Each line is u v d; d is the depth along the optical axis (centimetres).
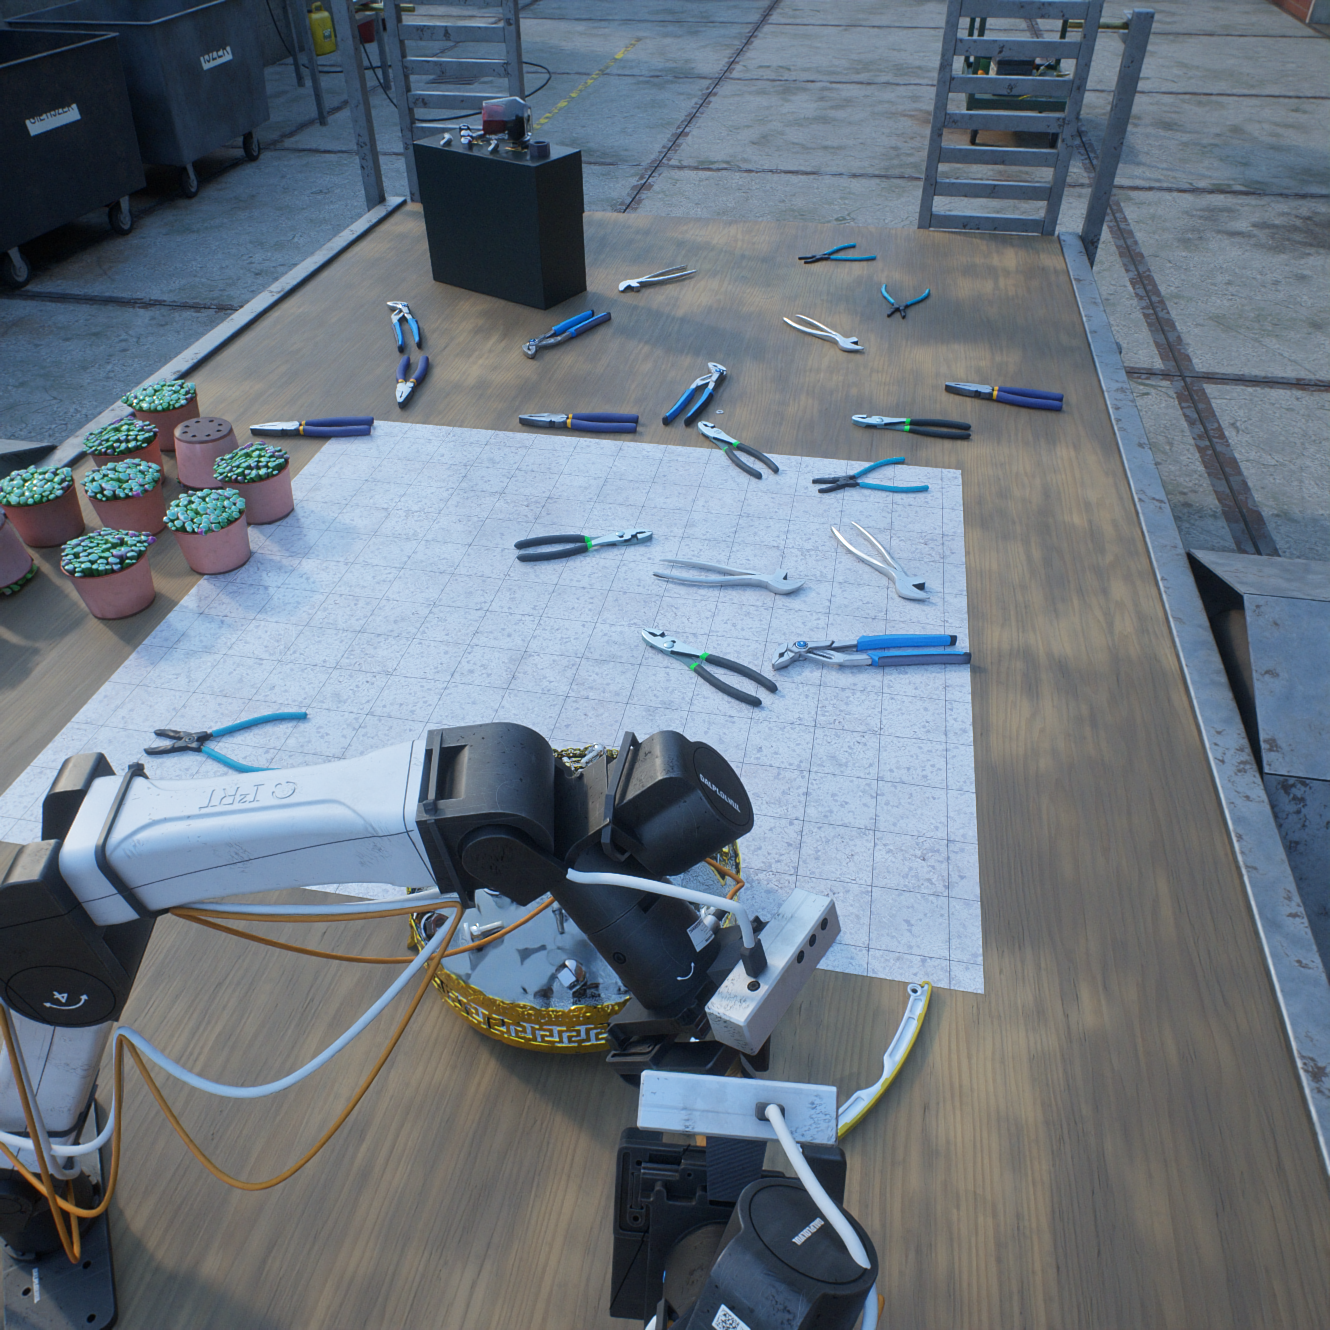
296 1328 75.9
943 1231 80.7
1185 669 130.2
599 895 57.9
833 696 128.3
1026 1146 85.7
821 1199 41.3
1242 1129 86.7
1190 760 119.6
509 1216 81.8
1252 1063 91.2
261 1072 91.1
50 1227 77.2
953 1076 90.4
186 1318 76.4
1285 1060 91.4
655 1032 59.2
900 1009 95.4
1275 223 429.9
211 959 100.0
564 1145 86.0
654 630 136.9
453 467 172.4
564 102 604.4
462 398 192.1
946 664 132.8
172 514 144.6
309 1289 77.9
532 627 139.3
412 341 212.2
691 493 165.5
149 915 55.5
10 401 310.8
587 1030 87.0
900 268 242.7
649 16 833.2
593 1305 76.9
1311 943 99.2
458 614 141.6
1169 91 617.0
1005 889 105.7
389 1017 95.1
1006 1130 86.8
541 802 54.5
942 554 151.9
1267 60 684.8
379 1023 94.7
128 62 424.5
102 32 397.5
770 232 263.0
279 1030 94.2
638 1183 51.6
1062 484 167.1
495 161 210.8
